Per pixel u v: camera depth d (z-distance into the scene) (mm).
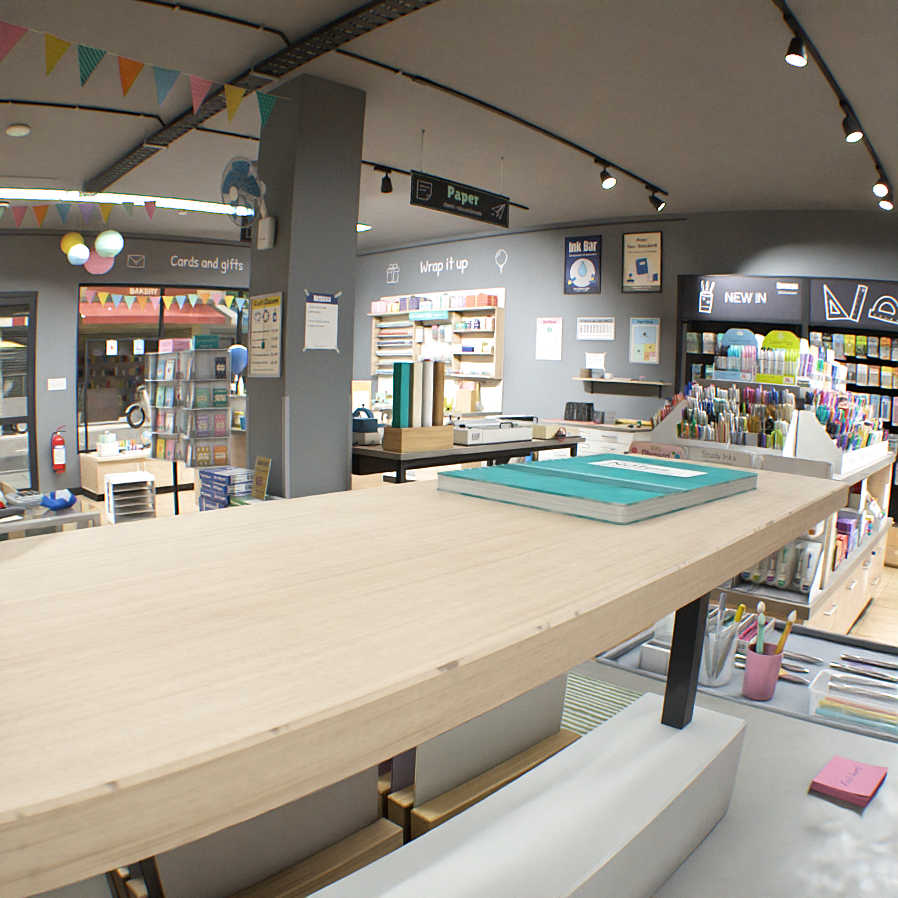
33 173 4287
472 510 410
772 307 5465
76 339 6813
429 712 189
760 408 2765
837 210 5201
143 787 125
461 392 7710
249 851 454
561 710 731
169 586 247
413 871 431
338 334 3747
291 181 3363
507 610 239
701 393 2981
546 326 7442
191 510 6531
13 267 6056
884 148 3508
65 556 276
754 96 3192
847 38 2274
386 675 184
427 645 206
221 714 155
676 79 3146
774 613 2492
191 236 7643
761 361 2904
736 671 1140
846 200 4859
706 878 563
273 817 468
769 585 2645
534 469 499
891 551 5010
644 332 6684
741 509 438
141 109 3453
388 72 3283
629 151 4516
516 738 680
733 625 1065
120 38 2473
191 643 196
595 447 6393
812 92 2965
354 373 9616
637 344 6754
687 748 601
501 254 7719
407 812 590
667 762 578
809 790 695
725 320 5769
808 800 675
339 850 515
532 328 7574
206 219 6787
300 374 3603
